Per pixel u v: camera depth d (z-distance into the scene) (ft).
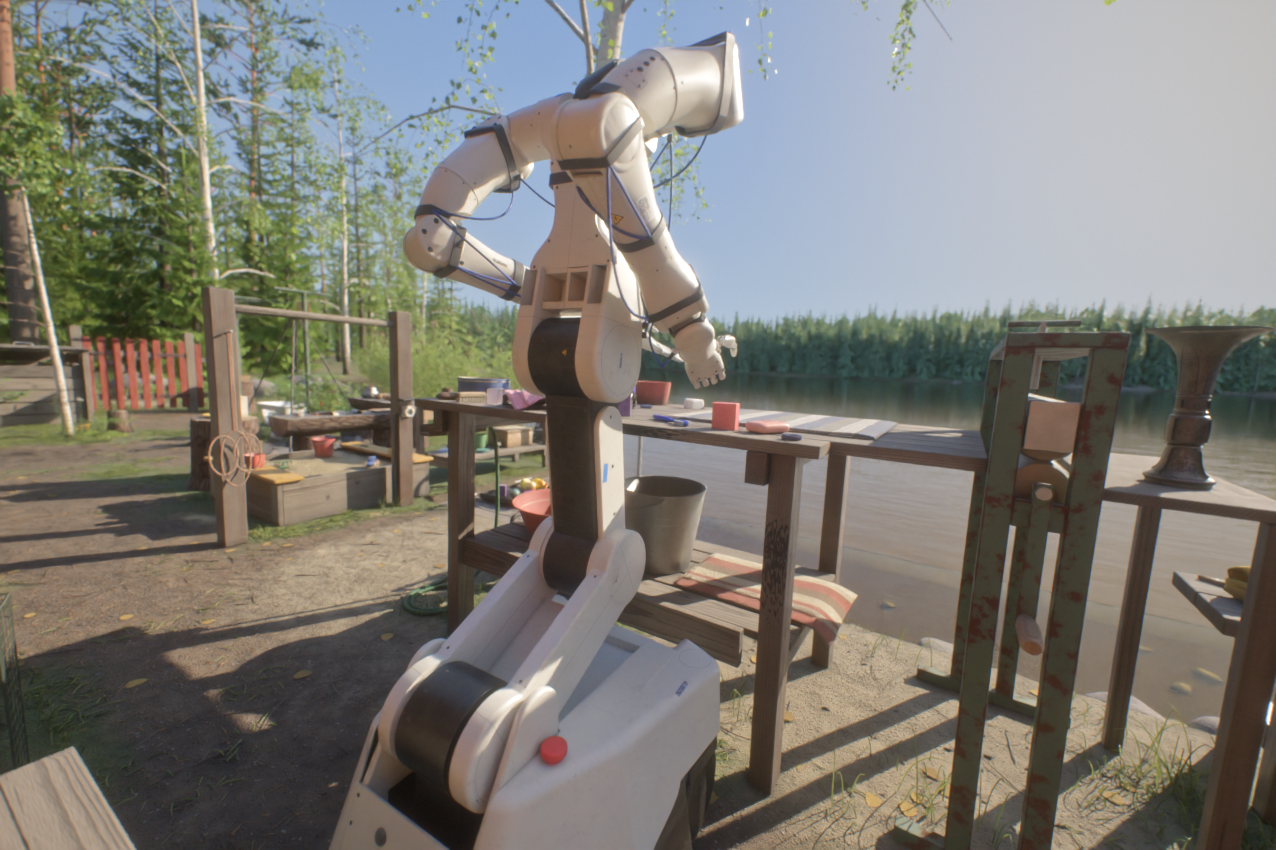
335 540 8.486
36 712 4.378
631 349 3.042
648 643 3.493
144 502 10.138
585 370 2.788
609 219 2.129
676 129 2.679
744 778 3.958
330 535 8.751
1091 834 3.662
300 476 9.205
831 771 4.050
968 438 4.136
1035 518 2.880
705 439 3.763
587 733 2.635
